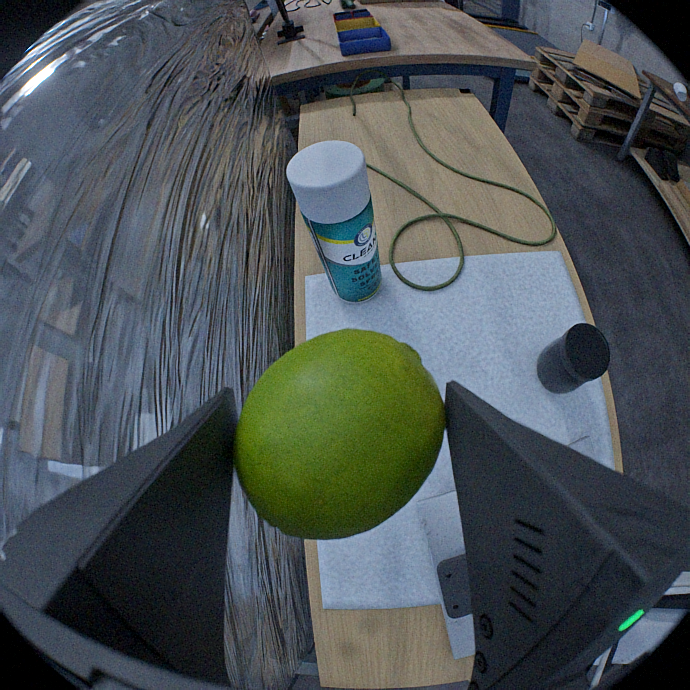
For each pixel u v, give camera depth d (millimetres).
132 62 361
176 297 775
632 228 1190
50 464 562
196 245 1284
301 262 411
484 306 350
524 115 1577
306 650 708
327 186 203
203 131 458
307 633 827
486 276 362
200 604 52
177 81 534
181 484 56
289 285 1161
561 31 1769
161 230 1684
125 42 318
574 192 1315
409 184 429
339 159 211
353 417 68
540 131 1506
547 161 1410
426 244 390
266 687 791
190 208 1695
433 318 356
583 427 285
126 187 456
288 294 1149
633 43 965
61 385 421
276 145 711
